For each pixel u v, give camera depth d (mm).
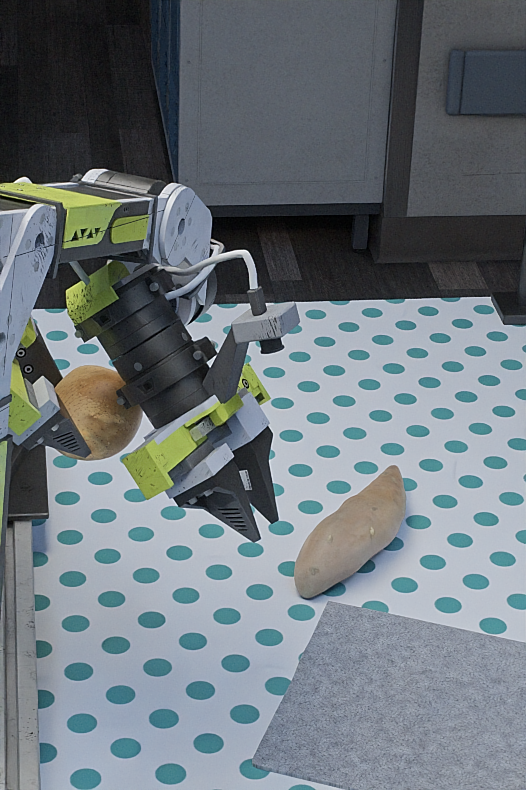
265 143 3920
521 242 4085
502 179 4006
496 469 1756
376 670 1478
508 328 2009
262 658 1492
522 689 1463
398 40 3816
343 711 1432
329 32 3812
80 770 1369
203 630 1522
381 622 1534
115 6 5538
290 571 1599
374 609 1555
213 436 1288
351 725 1418
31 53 5154
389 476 1667
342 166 3968
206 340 1269
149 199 1195
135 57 5154
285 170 3957
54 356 1919
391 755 1387
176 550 1620
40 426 1274
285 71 3844
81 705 1433
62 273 3960
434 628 1529
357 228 4063
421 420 1831
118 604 1549
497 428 1822
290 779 1368
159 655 1491
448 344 1972
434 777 1370
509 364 1938
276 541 1638
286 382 1888
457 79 3846
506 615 1554
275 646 1506
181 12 3754
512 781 1369
